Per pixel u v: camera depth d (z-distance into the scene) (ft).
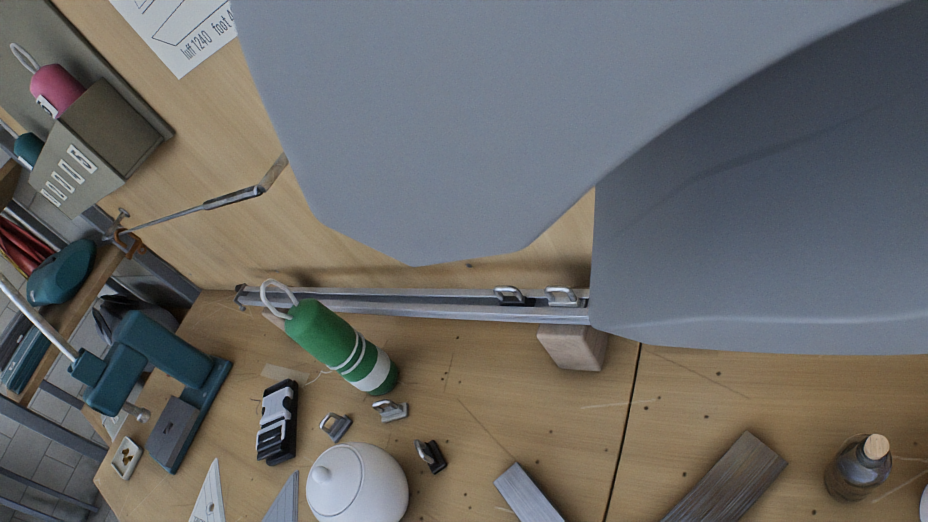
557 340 1.409
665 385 1.361
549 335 1.415
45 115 1.979
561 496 1.306
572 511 1.259
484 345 1.832
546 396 1.555
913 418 0.898
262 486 1.923
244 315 2.988
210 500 2.013
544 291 1.374
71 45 1.399
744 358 1.274
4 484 6.265
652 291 0.194
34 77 1.366
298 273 2.523
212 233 2.510
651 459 1.241
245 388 2.461
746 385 1.222
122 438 2.886
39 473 6.863
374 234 0.173
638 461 1.257
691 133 0.198
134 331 2.260
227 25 1.158
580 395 1.493
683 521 1.057
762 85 0.175
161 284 4.518
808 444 1.027
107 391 2.105
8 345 3.437
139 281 4.911
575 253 1.522
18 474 6.520
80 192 1.938
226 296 3.327
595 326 0.233
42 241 5.770
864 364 1.055
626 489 1.223
